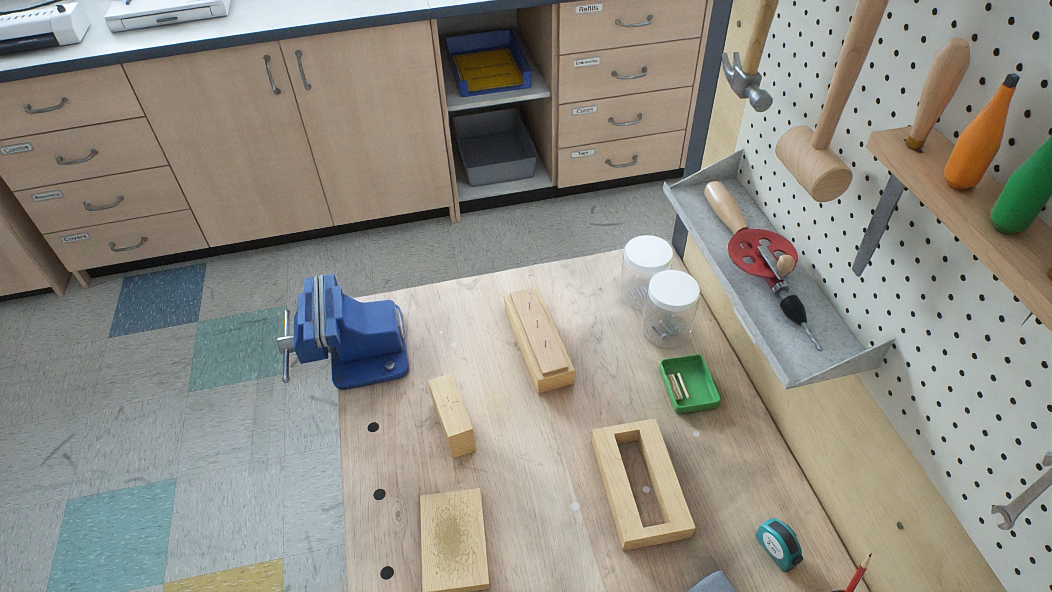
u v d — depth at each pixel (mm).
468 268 2398
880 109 643
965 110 543
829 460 910
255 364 2119
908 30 587
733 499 957
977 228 486
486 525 941
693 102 2401
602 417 1060
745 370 1121
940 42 554
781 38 785
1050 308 433
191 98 1966
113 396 2044
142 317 2275
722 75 1008
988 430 581
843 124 704
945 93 511
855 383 820
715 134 1069
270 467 1862
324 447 1903
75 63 1790
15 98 1838
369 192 2357
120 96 1909
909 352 667
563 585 880
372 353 1128
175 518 1760
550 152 2465
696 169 1165
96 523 1752
